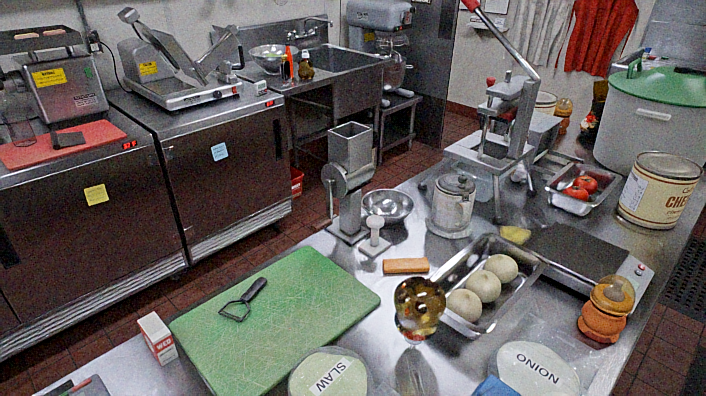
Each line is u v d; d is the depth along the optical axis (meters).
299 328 0.895
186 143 1.935
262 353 0.842
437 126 3.564
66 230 1.706
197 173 2.036
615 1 3.079
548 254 1.039
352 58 3.091
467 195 1.093
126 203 1.841
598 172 1.391
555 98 1.664
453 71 4.282
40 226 1.633
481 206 1.319
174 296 2.205
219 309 0.941
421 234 1.196
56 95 1.794
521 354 0.803
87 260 1.815
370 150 1.060
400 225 1.233
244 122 2.118
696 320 2.070
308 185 3.179
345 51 3.115
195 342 0.865
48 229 1.657
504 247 1.068
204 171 2.060
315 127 3.553
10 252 1.625
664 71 1.397
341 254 1.122
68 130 1.801
